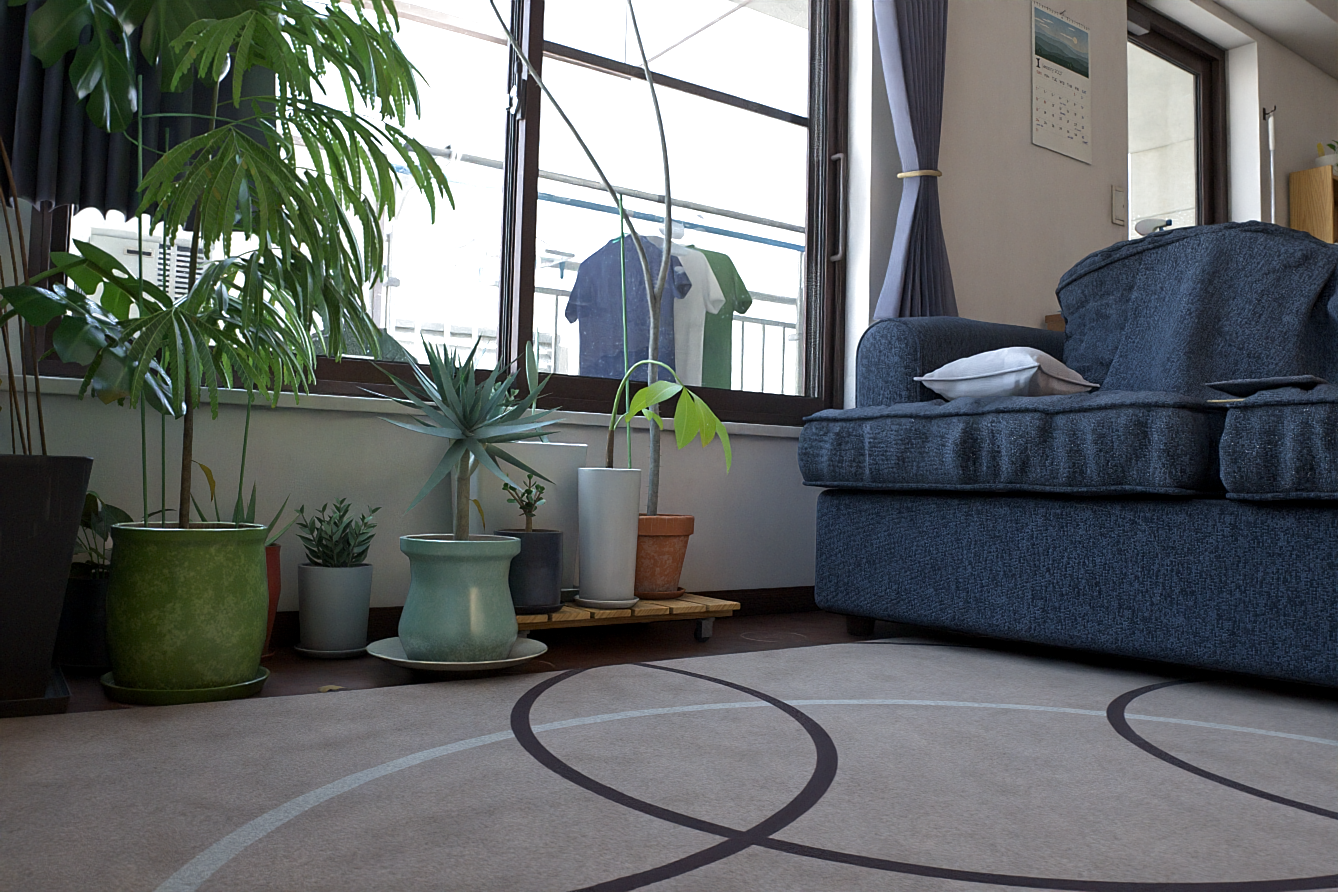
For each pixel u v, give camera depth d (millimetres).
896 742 1144
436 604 1464
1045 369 1901
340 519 1650
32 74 1354
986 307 2790
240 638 1300
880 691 1431
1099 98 3131
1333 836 832
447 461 1438
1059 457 1594
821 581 2025
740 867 760
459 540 1534
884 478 1871
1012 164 2868
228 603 1284
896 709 1315
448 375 1545
